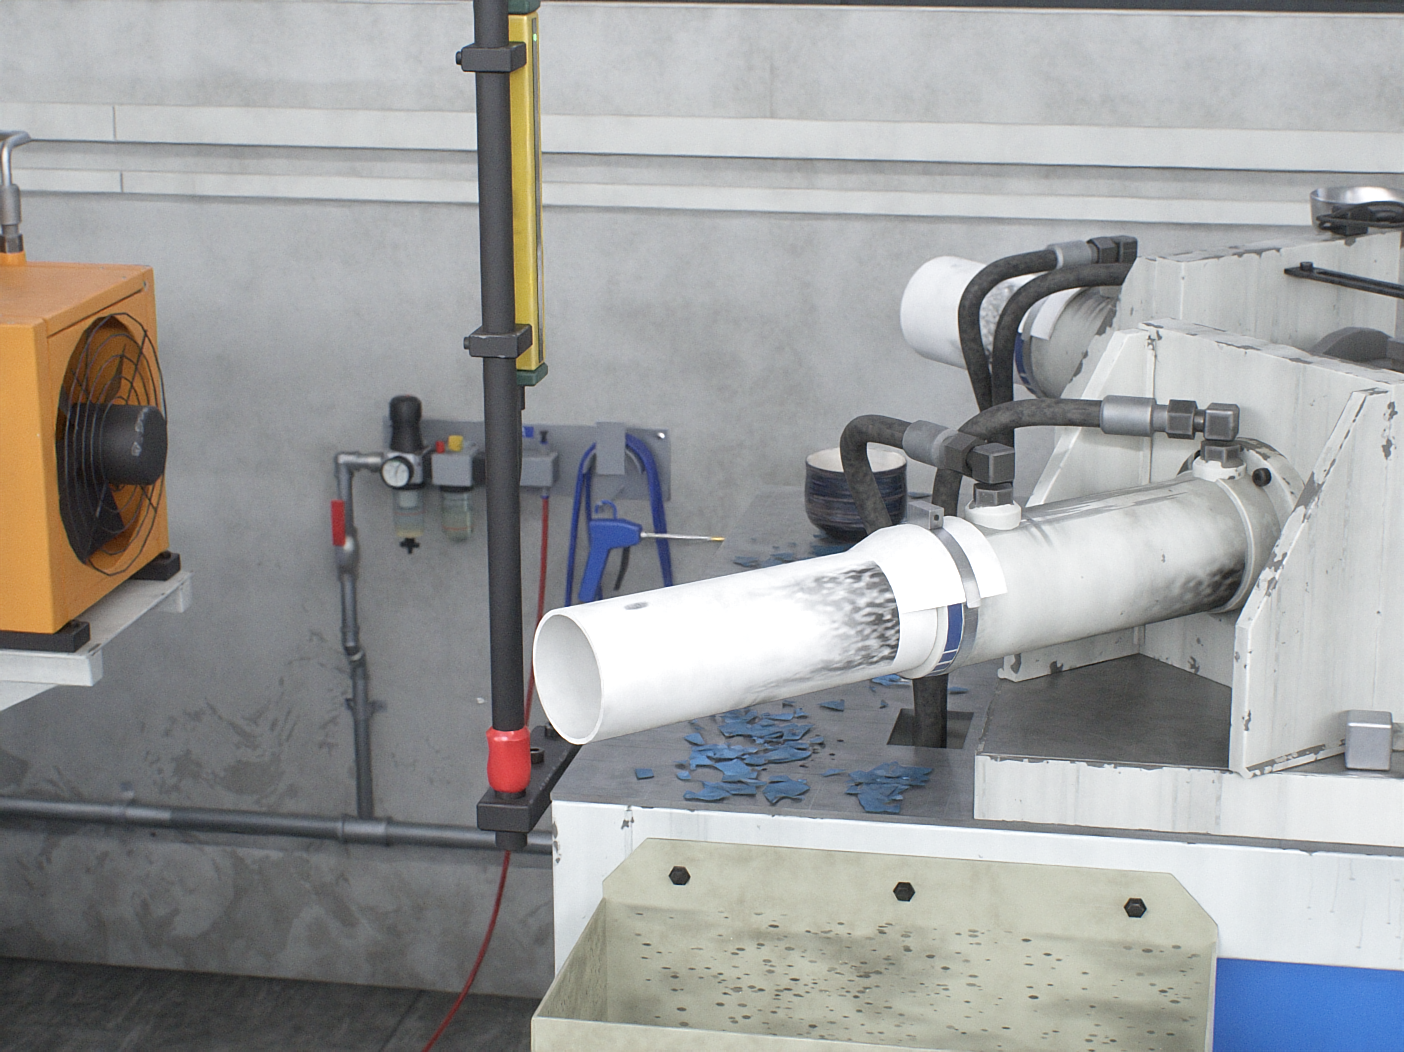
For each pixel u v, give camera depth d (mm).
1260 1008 2177
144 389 2953
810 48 3803
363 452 4069
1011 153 3759
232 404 4087
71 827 4313
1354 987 2159
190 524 4148
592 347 3966
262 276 4029
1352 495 2114
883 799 2209
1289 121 3713
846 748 2322
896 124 3777
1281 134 3688
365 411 4053
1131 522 2140
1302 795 2122
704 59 3833
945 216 3828
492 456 2209
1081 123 3763
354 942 4275
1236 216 3739
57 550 2787
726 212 3882
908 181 3825
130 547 2965
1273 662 2107
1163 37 3715
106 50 3985
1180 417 2209
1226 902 2152
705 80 3840
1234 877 2145
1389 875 2123
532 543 4058
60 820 4275
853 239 3859
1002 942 2189
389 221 3973
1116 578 2119
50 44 3998
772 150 3816
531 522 4050
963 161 3773
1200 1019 2175
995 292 2954
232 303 4048
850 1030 2232
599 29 3849
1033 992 2195
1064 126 3737
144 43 3972
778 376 3928
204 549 4154
